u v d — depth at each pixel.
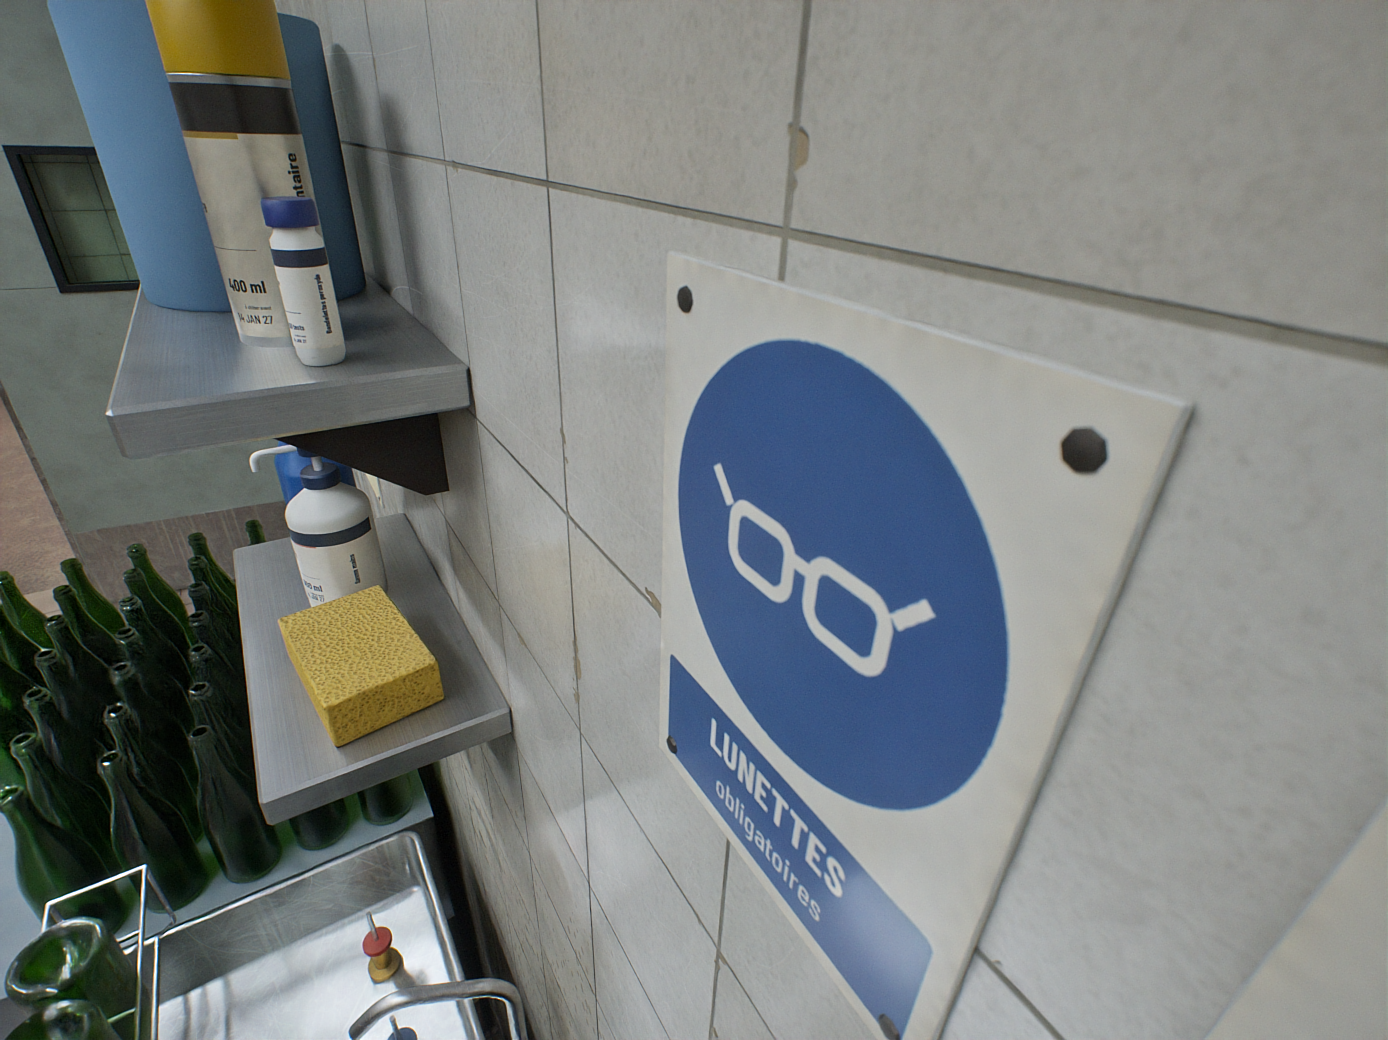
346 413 0.424
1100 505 0.116
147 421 0.373
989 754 0.149
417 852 1.109
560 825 0.541
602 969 0.534
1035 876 0.151
